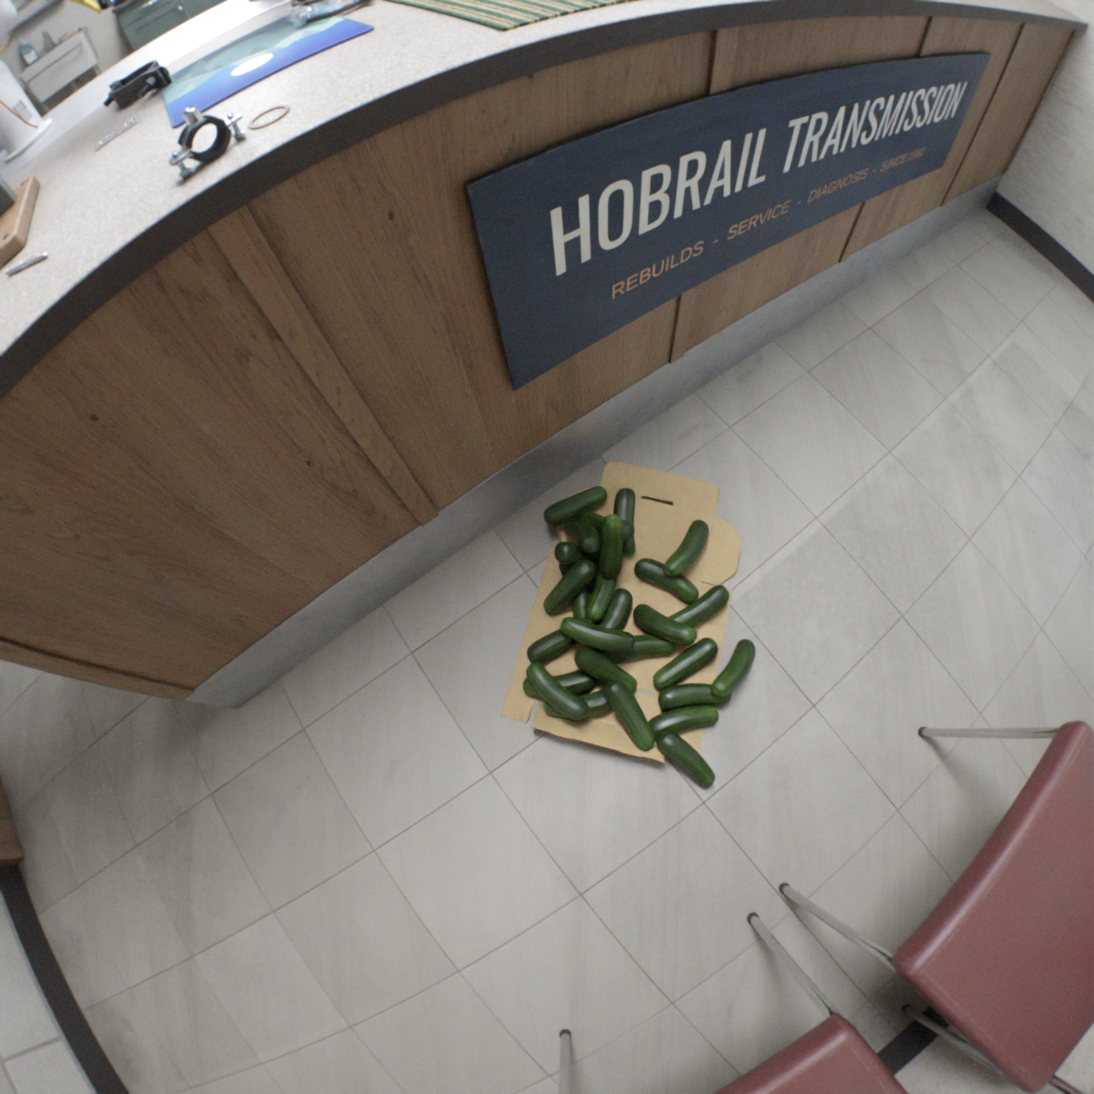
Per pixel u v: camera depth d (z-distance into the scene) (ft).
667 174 2.146
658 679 3.422
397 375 2.248
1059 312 4.782
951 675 3.427
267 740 3.472
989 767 3.143
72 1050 2.041
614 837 3.185
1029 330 4.657
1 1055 1.481
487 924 2.987
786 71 1.996
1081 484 3.942
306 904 3.025
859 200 3.345
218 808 3.275
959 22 2.143
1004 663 3.419
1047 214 4.758
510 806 3.286
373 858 3.162
